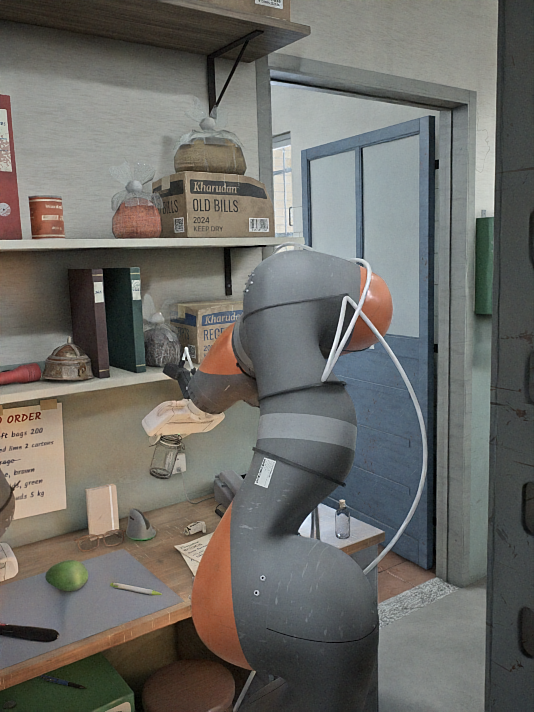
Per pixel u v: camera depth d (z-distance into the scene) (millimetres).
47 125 1677
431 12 2445
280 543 822
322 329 895
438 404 2916
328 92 2360
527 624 276
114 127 1780
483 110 2679
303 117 3762
